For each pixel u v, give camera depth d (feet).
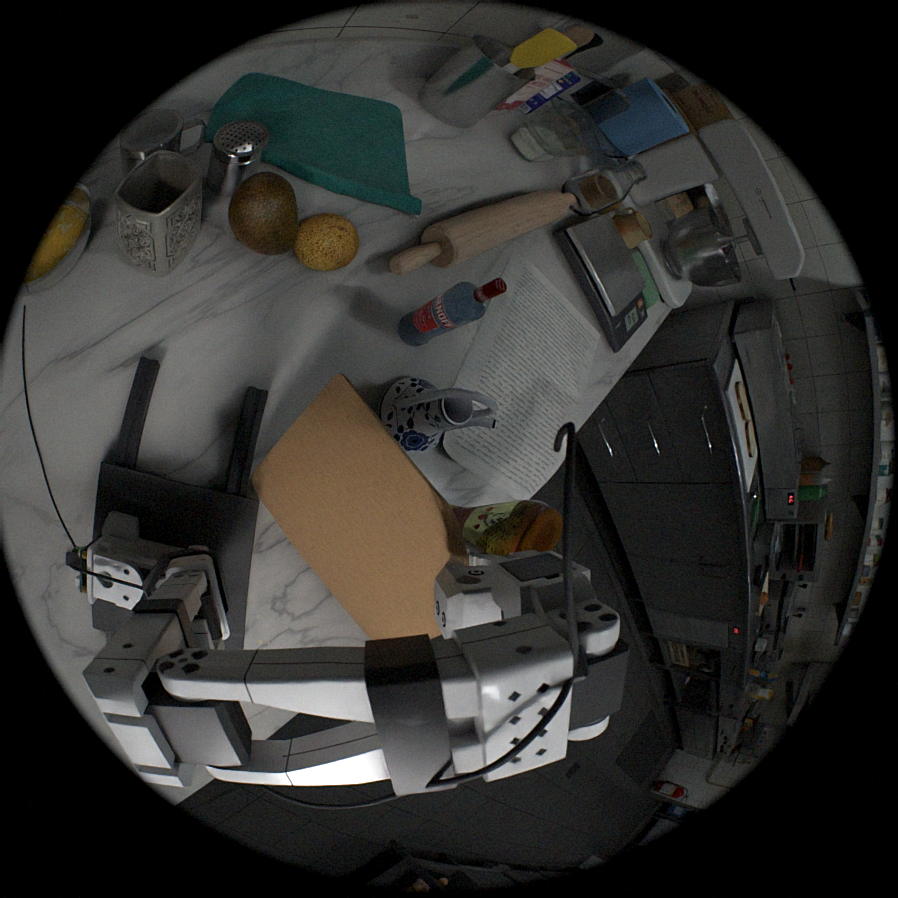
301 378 1.275
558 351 1.968
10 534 0.647
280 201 0.983
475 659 0.336
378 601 1.104
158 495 0.931
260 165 1.157
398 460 0.892
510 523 1.154
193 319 1.067
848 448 3.957
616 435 5.117
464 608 0.572
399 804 4.311
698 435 4.127
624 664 0.364
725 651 5.720
